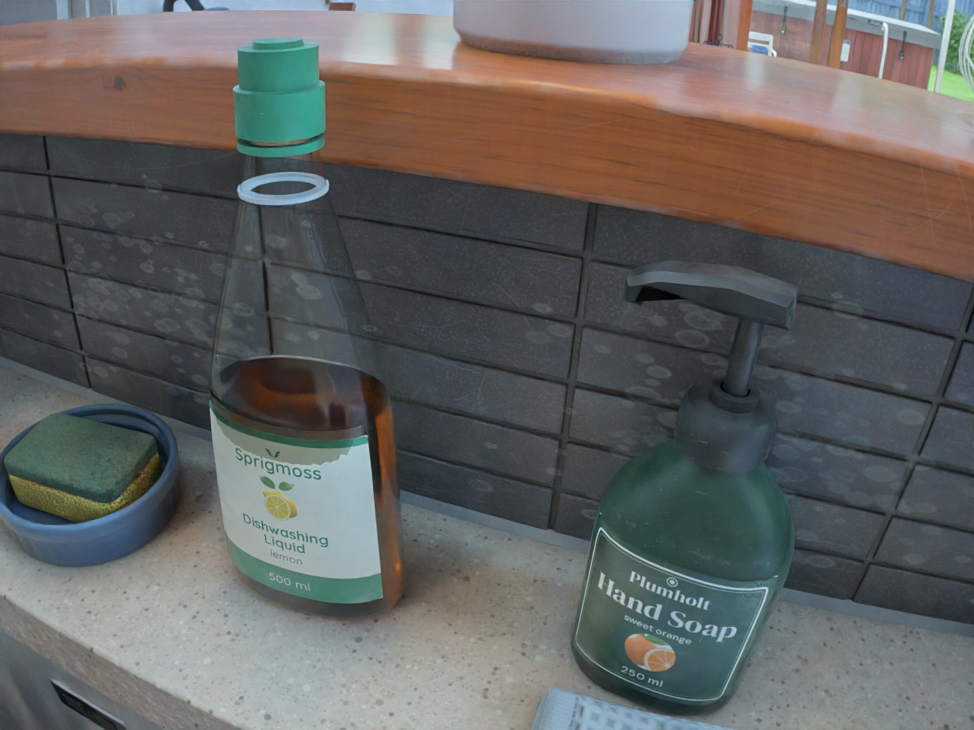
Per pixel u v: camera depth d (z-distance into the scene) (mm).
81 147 363
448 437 363
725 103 232
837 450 294
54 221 400
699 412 230
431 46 306
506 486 365
